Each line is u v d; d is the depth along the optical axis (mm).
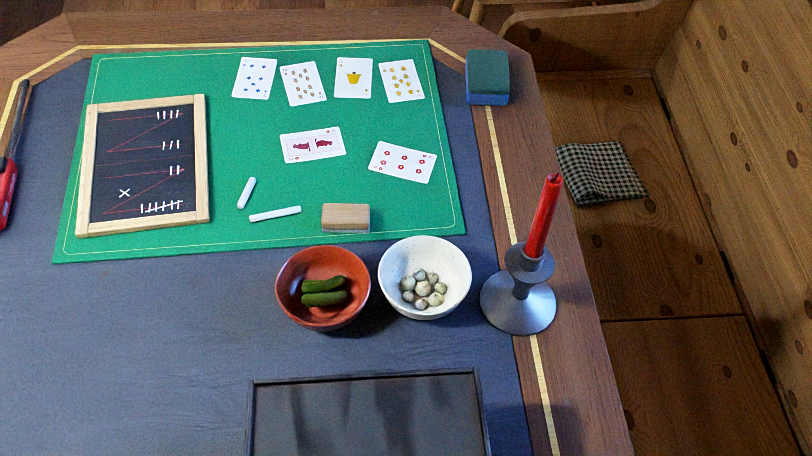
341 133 1113
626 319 1299
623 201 1450
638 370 1238
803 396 1183
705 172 1466
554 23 1558
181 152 1071
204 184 1032
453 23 1277
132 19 1254
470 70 1162
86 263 969
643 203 1448
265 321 927
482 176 1078
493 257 995
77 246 979
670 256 1376
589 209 1435
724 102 1415
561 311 948
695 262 1370
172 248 982
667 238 1400
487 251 1000
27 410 851
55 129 1104
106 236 989
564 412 869
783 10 1266
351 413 750
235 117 1125
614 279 1343
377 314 938
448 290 948
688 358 1255
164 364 889
